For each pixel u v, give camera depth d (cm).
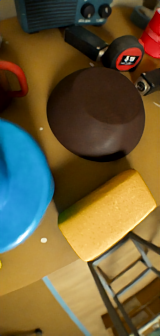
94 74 16.8
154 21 19.5
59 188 18.9
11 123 7.3
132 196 15.6
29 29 21.2
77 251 14.1
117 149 18.4
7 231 6.3
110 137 16.9
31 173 7.0
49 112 19.1
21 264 16.5
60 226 14.4
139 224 97.6
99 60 23.5
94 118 15.7
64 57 22.7
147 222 98.8
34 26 20.9
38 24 20.7
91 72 16.8
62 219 14.6
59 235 17.9
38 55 22.0
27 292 78.3
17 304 75.4
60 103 17.1
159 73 21.8
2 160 6.6
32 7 16.9
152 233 98.0
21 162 7.0
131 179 16.0
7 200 6.6
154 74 21.4
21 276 16.2
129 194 15.5
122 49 18.1
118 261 91.0
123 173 17.0
